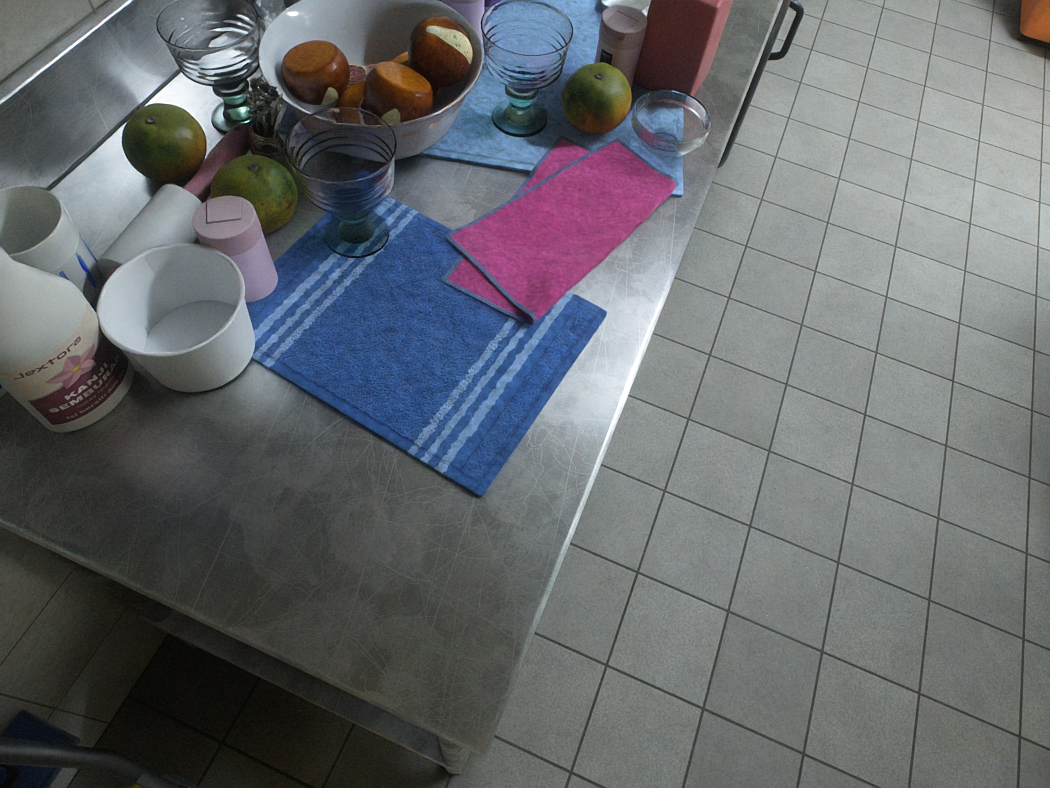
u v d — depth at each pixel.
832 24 2.597
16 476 0.581
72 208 0.726
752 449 1.682
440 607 0.558
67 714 1.153
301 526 0.581
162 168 0.718
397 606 0.555
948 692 1.439
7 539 0.888
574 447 0.638
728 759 1.343
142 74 0.794
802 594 1.516
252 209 0.626
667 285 0.742
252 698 1.327
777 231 2.048
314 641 0.537
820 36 2.553
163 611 1.176
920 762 1.369
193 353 0.575
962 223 2.129
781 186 2.144
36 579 0.965
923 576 1.559
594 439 0.643
